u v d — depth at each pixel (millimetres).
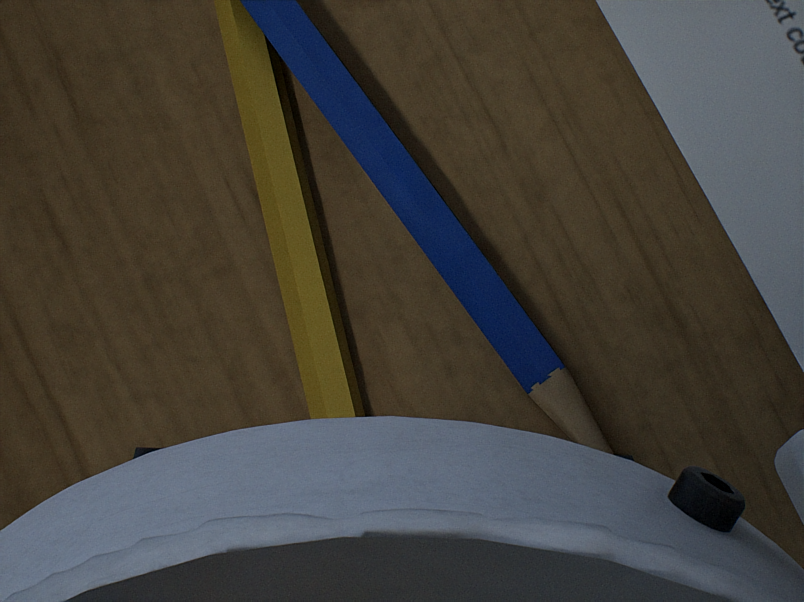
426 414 330
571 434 327
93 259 331
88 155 337
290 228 329
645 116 351
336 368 323
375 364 331
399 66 349
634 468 153
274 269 334
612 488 146
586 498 142
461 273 329
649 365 337
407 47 350
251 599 97
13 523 154
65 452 321
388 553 100
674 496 148
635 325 339
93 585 104
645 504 145
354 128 332
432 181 343
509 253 340
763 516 331
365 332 333
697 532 144
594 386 334
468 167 344
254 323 331
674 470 331
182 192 337
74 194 335
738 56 339
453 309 336
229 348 329
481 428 153
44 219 333
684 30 339
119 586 102
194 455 150
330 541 102
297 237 329
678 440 333
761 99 337
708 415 335
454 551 101
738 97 336
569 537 104
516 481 142
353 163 342
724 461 333
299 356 326
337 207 339
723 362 338
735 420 335
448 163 344
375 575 98
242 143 341
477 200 342
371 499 138
